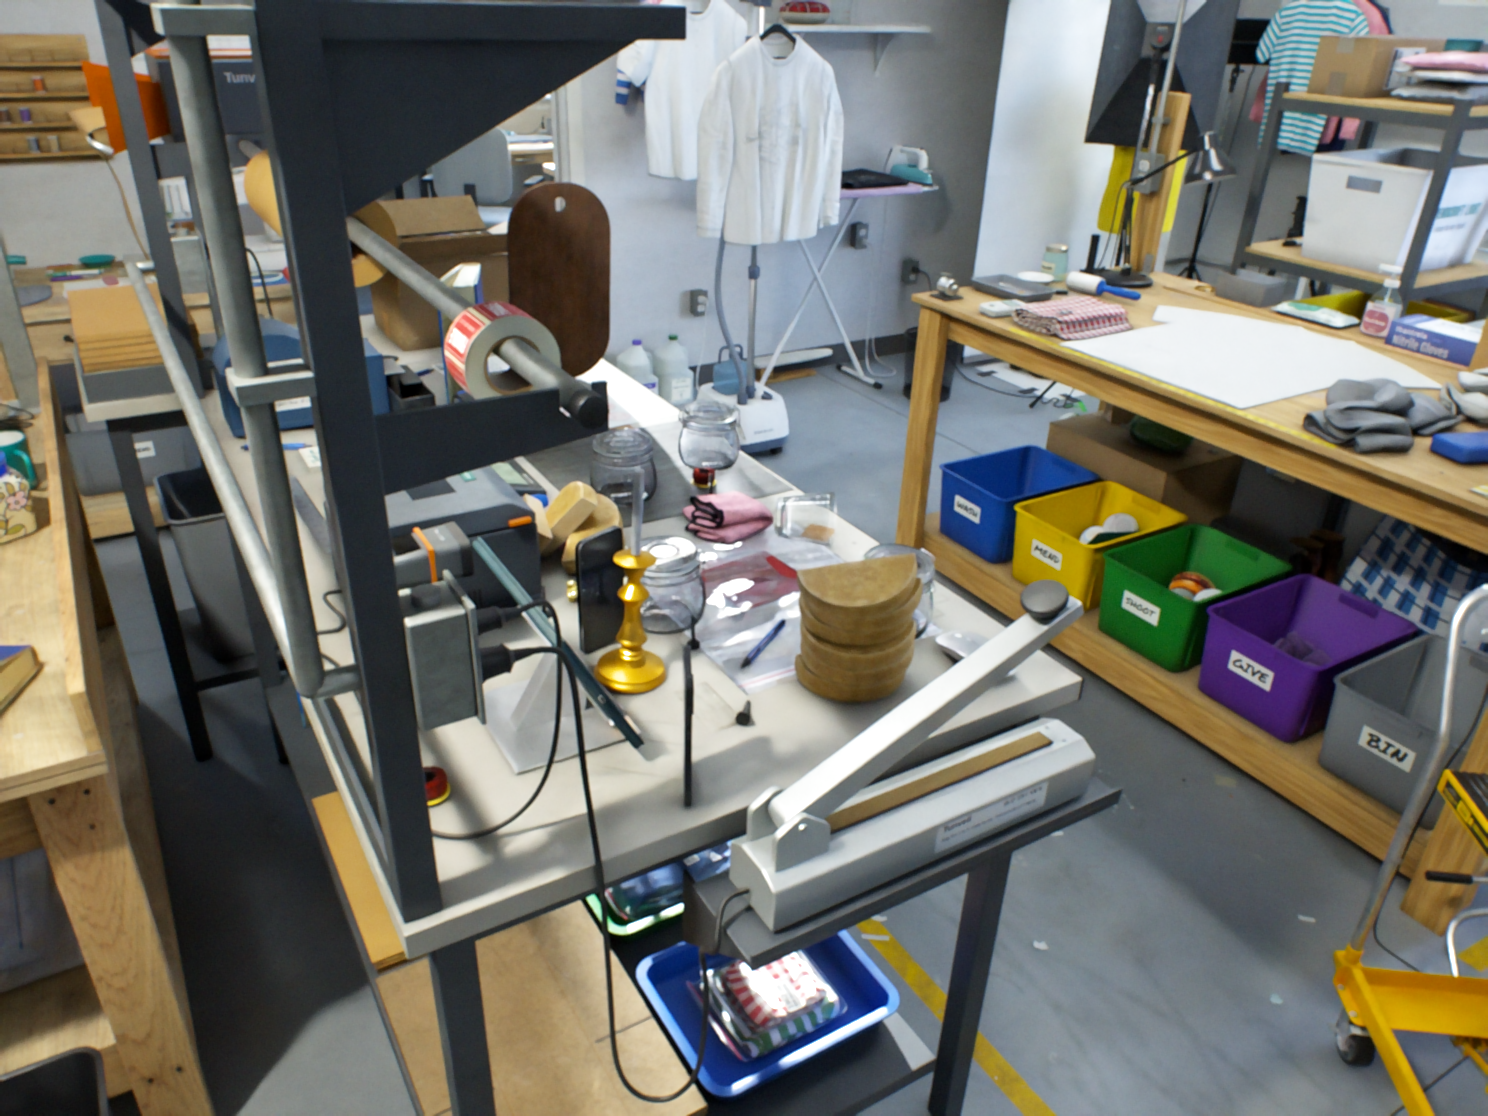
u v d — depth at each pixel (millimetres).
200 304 3300
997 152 4902
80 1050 1443
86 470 3443
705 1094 1588
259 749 2606
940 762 1218
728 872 1148
